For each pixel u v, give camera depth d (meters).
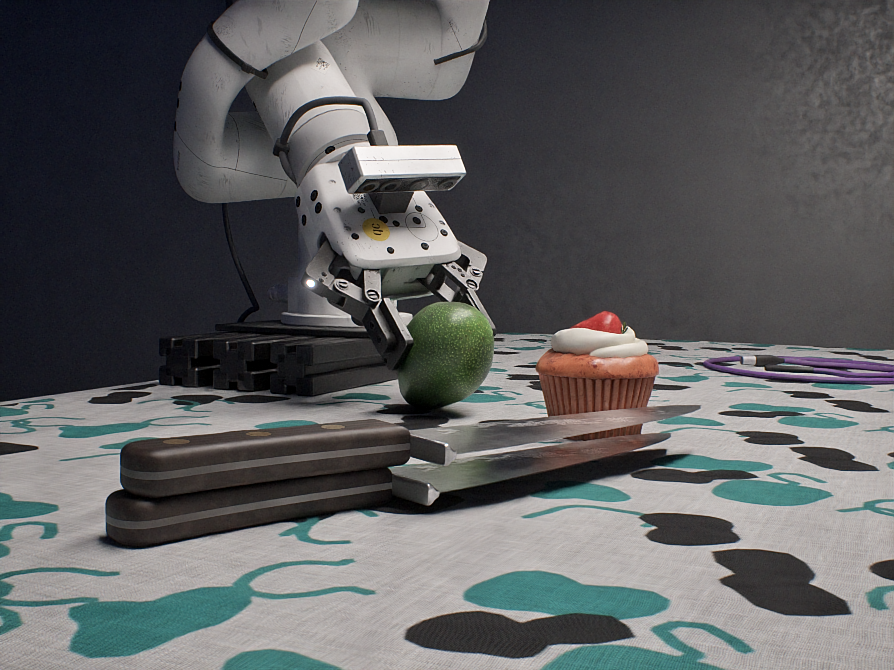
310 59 0.820
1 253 3.407
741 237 2.492
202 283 3.102
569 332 0.636
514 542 0.398
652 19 2.544
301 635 0.294
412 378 0.713
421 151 0.744
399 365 0.715
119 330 3.233
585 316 2.653
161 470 0.378
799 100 2.422
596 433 0.627
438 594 0.333
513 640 0.293
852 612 0.321
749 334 2.498
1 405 0.738
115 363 3.247
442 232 0.777
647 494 0.487
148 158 3.154
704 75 2.503
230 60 0.796
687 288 2.549
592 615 0.316
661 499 0.476
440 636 0.296
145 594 0.327
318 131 0.783
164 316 3.163
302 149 0.786
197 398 0.797
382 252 0.737
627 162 2.588
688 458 0.581
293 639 0.291
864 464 0.570
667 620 0.312
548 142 2.664
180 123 0.844
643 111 2.566
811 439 0.653
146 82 3.141
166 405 0.756
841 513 0.453
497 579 0.351
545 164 2.671
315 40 0.803
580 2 2.611
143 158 3.161
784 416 0.755
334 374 0.846
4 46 3.355
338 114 0.791
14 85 3.347
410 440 0.451
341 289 0.715
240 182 0.860
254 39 0.792
